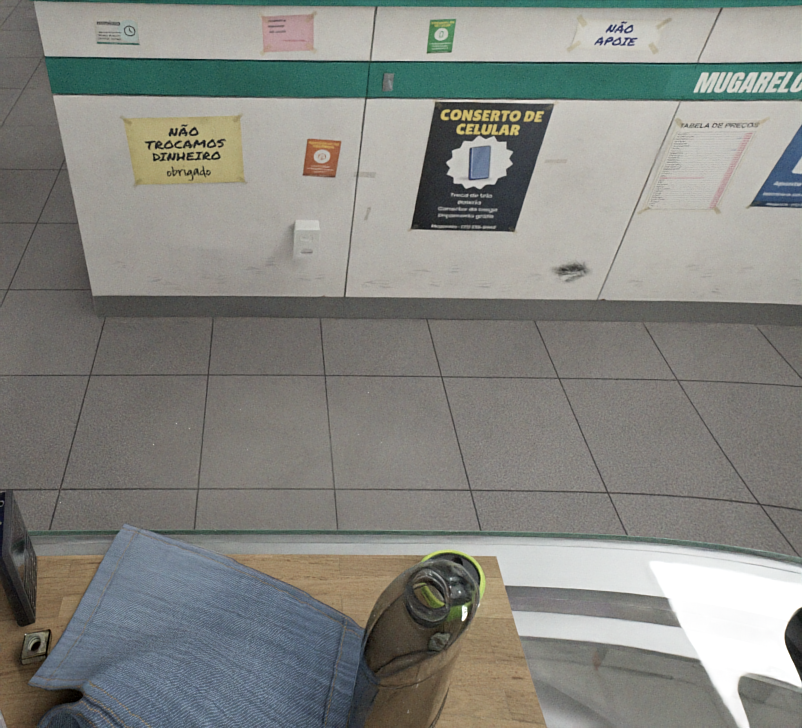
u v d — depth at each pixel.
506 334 2.132
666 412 1.918
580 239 1.975
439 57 1.633
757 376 2.030
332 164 1.814
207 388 1.949
